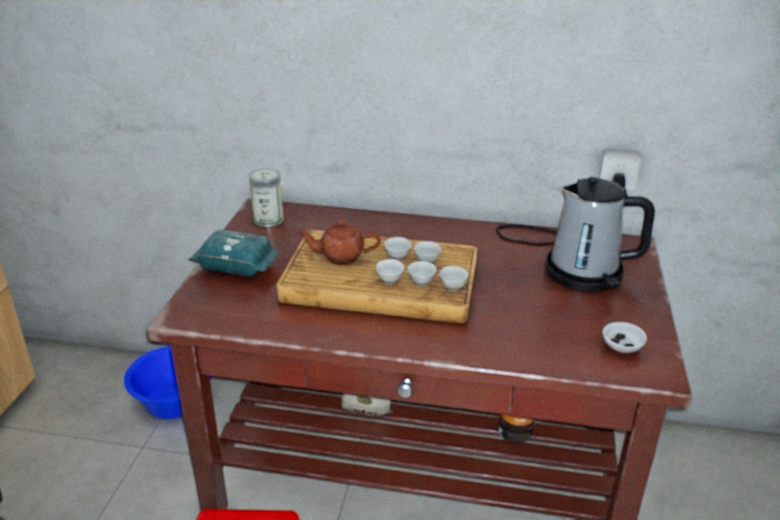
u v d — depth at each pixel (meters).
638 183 1.880
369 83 1.874
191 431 1.759
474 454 2.116
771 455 2.123
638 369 1.478
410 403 2.085
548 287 1.724
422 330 1.579
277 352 1.545
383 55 1.831
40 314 2.488
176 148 2.070
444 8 1.748
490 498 1.787
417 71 1.836
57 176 2.191
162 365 2.334
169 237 2.230
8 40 1.994
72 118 2.081
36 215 2.278
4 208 2.287
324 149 1.990
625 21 1.691
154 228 2.223
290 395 2.089
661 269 1.797
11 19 1.961
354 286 1.644
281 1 1.808
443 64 1.816
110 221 2.239
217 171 2.084
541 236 1.926
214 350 1.628
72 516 1.920
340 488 2.006
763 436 2.187
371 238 1.825
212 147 2.048
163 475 2.039
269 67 1.900
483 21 1.747
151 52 1.937
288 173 2.046
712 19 1.656
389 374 1.570
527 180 1.930
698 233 1.920
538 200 1.953
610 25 1.701
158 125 2.043
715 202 1.869
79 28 1.939
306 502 1.965
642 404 1.481
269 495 1.984
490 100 1.840
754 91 1.717
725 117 1.759
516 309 1.648
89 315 2.451
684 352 2.110
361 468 1.863
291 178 2.053
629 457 1.557
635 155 1.820
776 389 2.118
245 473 2.048
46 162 2.172
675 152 1.823
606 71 1.754
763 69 1.690
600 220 1.642
